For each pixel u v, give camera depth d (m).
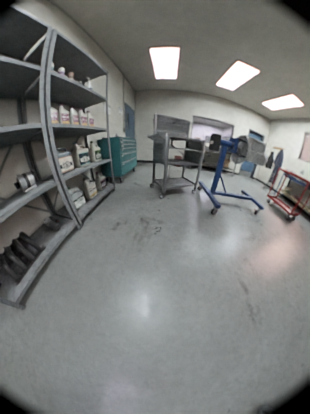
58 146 0.812
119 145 1.479
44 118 0.323
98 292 0.442
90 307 0.352
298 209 1.139
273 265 0.428
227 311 0.301
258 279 0.395
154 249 0.750
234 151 0.887
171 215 1.113
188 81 1.571
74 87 0.421
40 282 0.368
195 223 0.996
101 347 0.171
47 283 0.385
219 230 0.891
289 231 0.669
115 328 0.278
